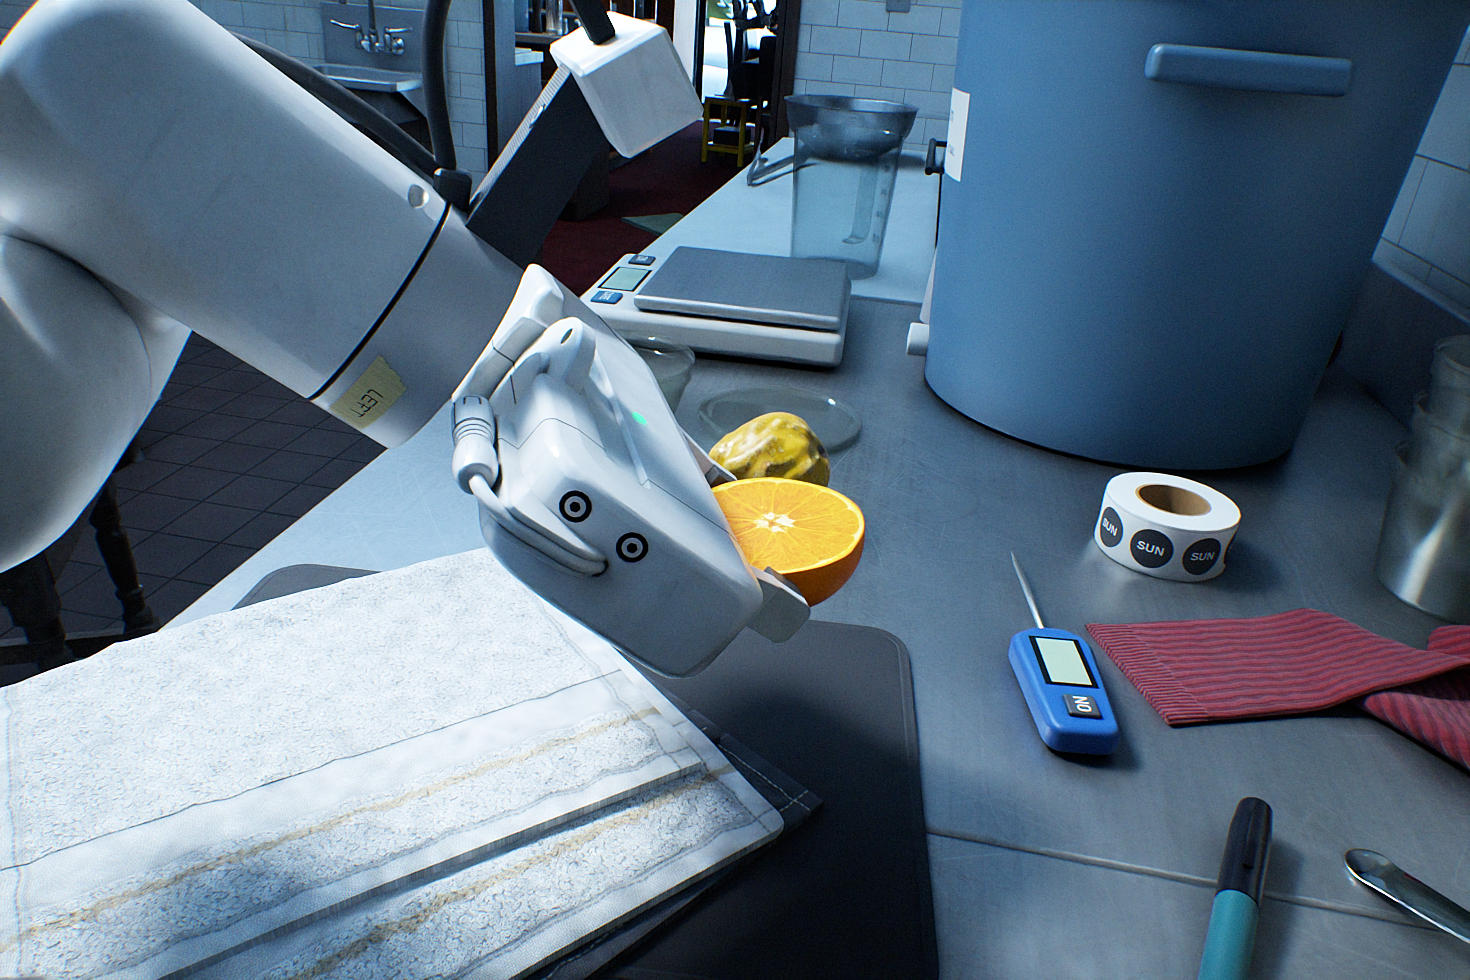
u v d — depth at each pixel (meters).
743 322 0.852
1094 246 0.663
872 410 0.786
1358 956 0.354
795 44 3.155
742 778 0.394
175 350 0.320
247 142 0.259
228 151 0.256
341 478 2.590
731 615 0.275
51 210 0.253
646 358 0.855
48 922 0.309
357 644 0.441
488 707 0.410
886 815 0.394
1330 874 0.388
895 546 0.594
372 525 0.572
